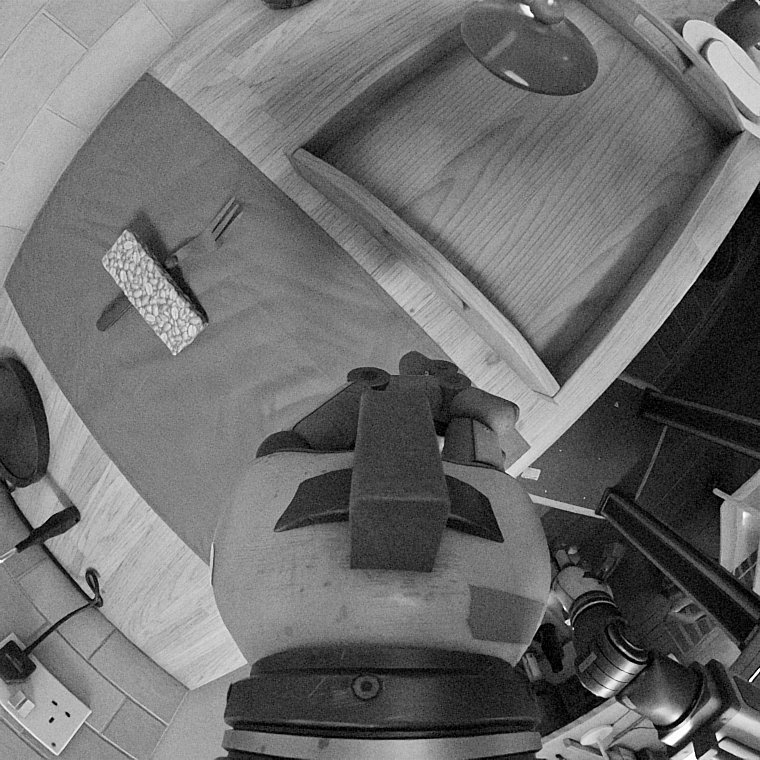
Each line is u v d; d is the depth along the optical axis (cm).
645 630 133.6
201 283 28.1
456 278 21.2
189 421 30.0
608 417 92.0
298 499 6.9
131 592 34.4
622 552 33.1
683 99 21.2
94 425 30.8
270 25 23.6
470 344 27.8
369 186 25.4
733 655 138.7
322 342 28.3
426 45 20.0
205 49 24.2
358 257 27.2
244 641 5.4
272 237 27.2
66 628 29.2
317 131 21.7
